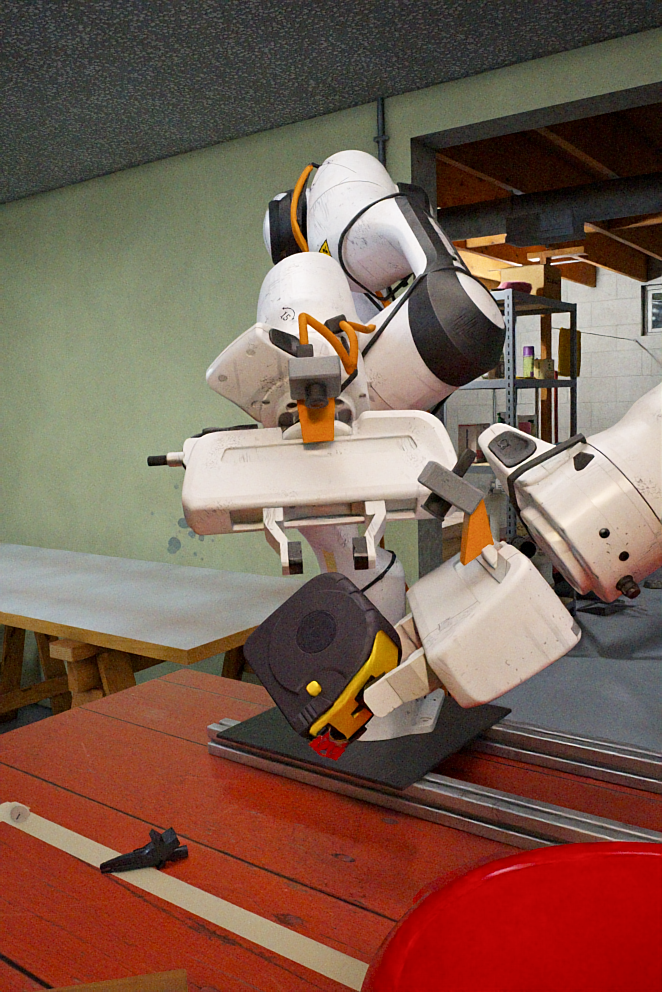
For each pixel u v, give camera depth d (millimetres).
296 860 902
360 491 600
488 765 1124
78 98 2337
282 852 919
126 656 2163
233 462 623
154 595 2405
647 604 5183
